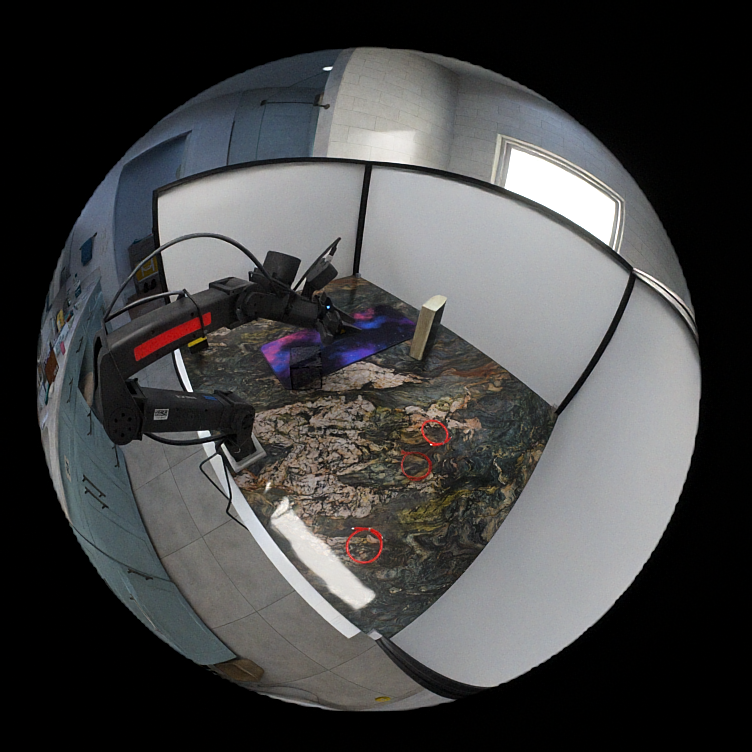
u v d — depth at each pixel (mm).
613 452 198
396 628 293
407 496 500
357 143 793
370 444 579
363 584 361
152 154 1026
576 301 534
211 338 769
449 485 523
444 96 691
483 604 203
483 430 637
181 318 248
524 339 728
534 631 74
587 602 51
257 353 741
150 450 1124
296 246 886
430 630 225
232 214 626
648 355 186
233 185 552
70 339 486
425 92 633
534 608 112
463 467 557
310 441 566
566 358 630
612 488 152
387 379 727
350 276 1170
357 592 348
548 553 187
